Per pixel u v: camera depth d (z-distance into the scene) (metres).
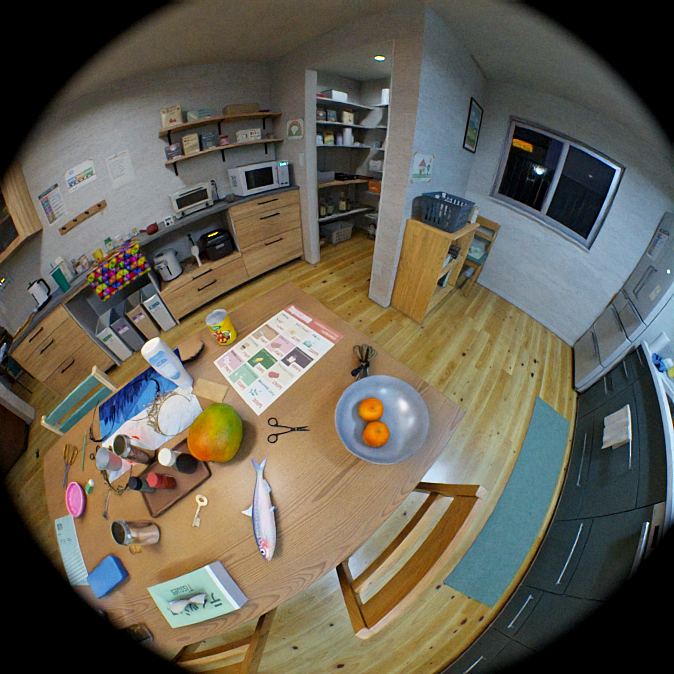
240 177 1.331
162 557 0.192
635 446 0.330
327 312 0.766
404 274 1.563
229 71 0.742
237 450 0.396
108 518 0.195
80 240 0.749
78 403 0.907
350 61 0.958
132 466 0.330
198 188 1.156
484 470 0.926
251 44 0.501
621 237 0.725
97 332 1.030
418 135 0.841
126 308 1.224
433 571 0.206
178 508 0.298
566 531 0.418
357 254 2.499
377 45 0.483
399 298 1.740
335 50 0.600
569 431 0.985
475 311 1.873
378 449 0.437
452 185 1.460
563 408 1.126
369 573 0.300
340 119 1.798
